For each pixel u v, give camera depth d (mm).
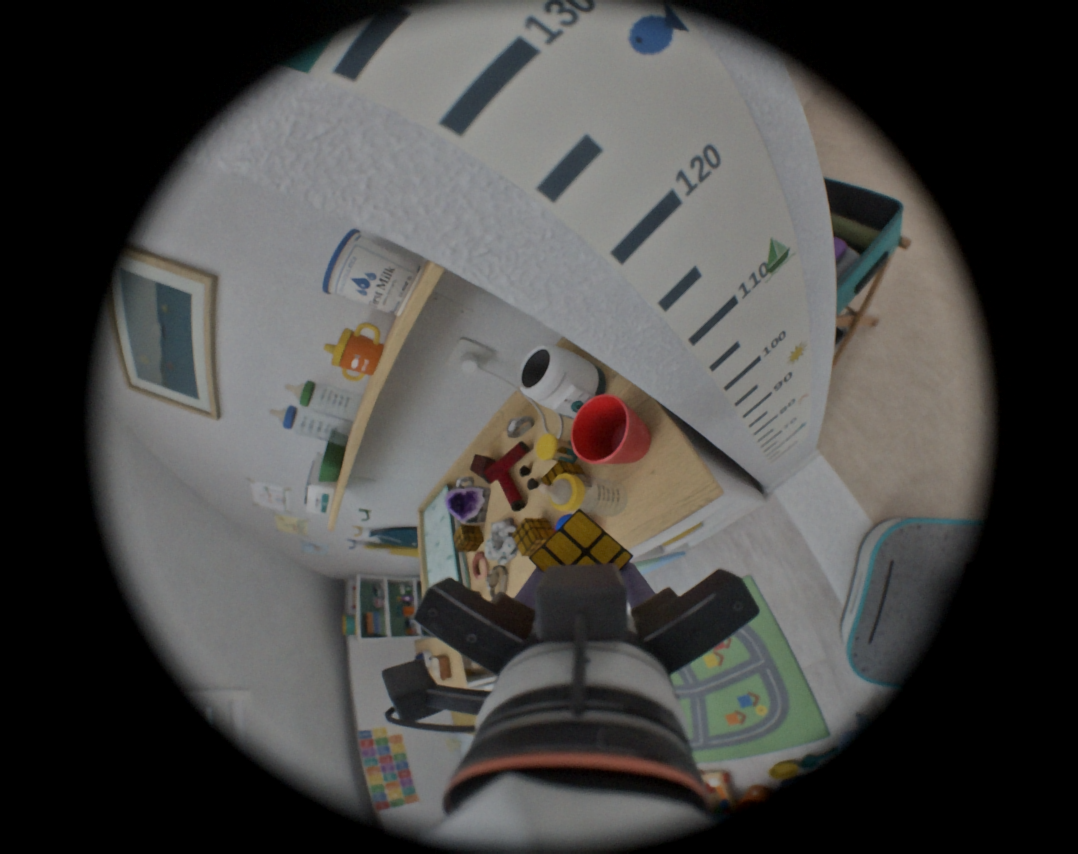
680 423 496
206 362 358
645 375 207
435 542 825
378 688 1168
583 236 118
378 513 1001
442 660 1155
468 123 69
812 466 772
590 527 200
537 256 122
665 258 135
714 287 156
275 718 500
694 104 69
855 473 639
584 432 450
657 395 230
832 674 429
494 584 591
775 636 649
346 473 531
